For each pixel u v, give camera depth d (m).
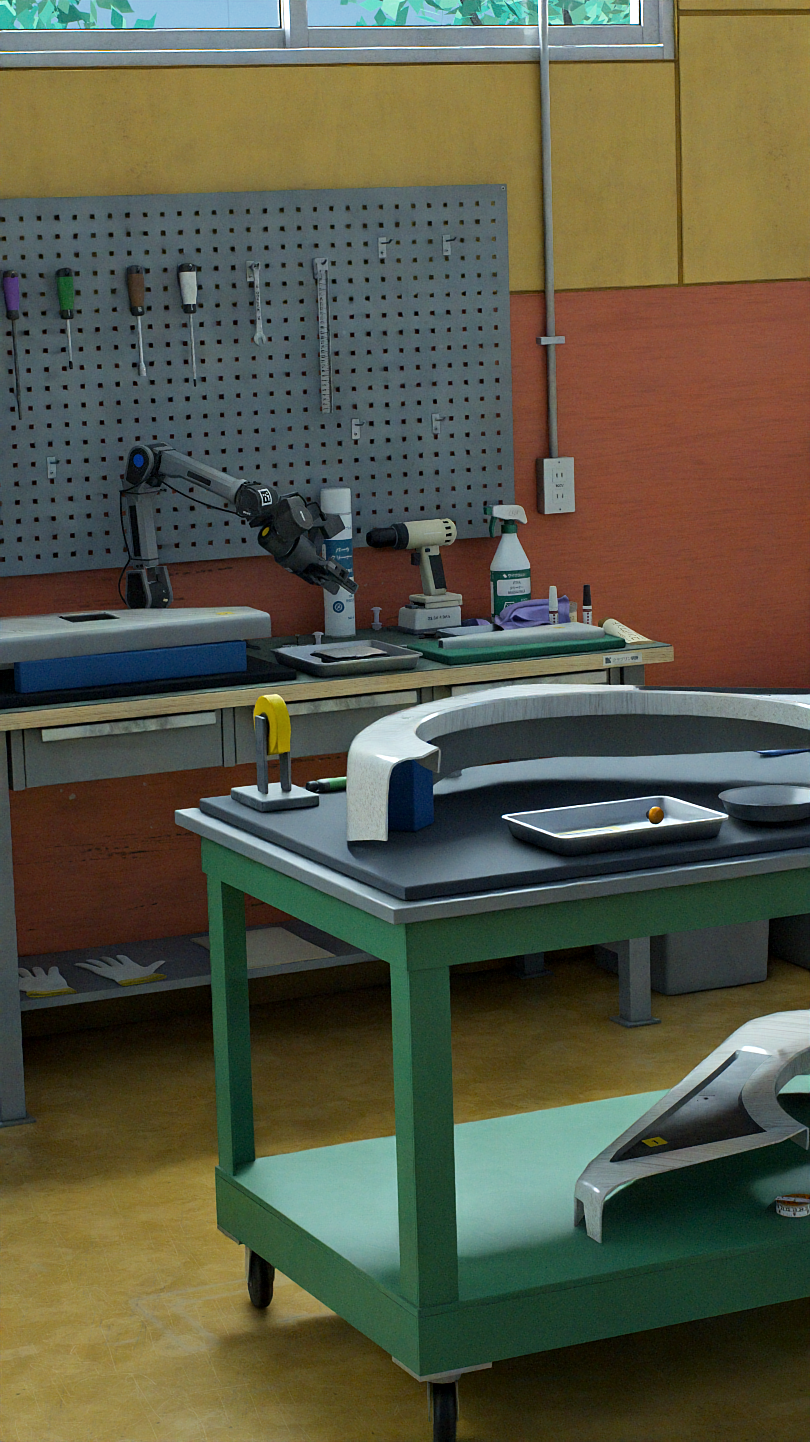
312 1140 5.803
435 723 4.521
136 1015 6.678
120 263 6.401
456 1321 4.261
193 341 6.447
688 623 7.131
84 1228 5.345
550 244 6.828
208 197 6.463
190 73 6.448
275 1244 4.689
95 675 5.938
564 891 4.207
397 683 6.132
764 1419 4.426
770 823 4.446
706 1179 4.749
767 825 4.448
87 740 5.926
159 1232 5.312
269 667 6.117
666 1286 4.399
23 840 6.517
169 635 6.002
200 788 6.672
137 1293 5.018
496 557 6.778
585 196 6.875
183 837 6.670
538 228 6.836
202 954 6.458
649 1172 4.498
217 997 4.824
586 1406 4.493
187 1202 5.466
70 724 5.892
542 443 6.909
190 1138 5.839
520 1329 4.306
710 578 7.140
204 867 4.805
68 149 6.359
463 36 6.722
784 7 7.023
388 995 6.838
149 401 6.469
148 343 6.486
